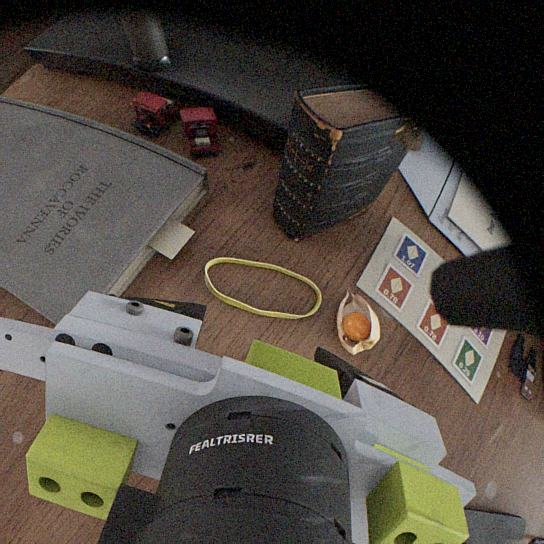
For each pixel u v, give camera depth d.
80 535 0.279
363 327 0.200
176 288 0.246
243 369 0.102
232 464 0.090
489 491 0.201
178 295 0.246
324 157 0.123
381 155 0.116
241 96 0.178
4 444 0.285
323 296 0.223
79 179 0.223
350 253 0.213
